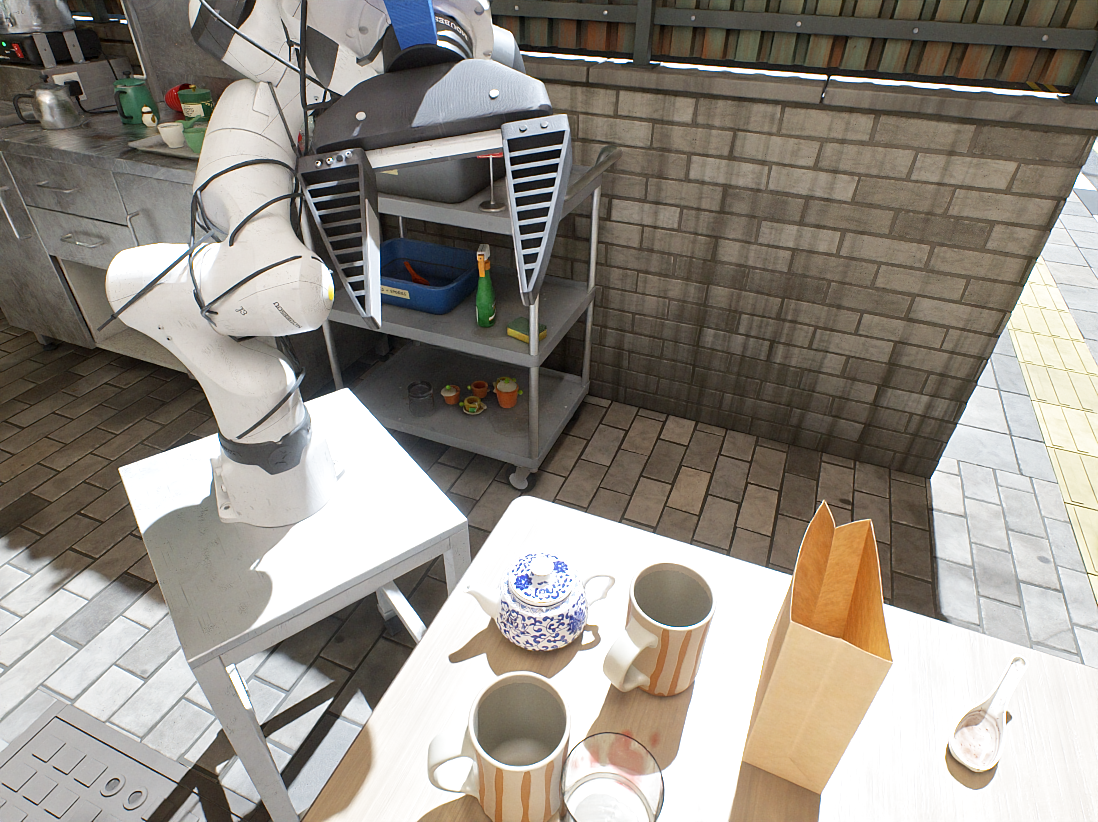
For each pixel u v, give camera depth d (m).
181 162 1.757
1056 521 1.944
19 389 2.414
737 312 2.030
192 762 1.346
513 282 2.059
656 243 2.005
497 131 0.389
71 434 2.203
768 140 1.728
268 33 0.766
